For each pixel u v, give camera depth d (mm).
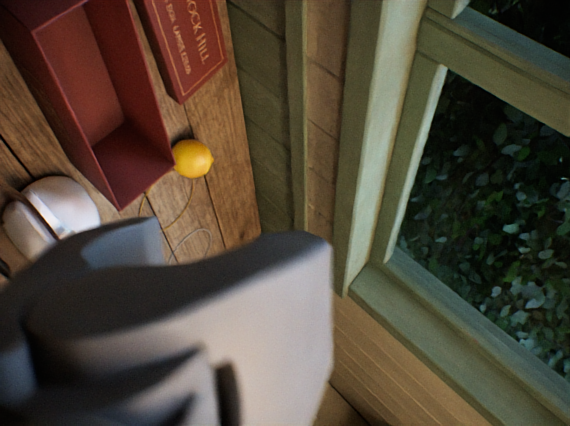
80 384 138
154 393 135
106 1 532
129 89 642
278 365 179
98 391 135
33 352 142
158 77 742
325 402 1837
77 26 597
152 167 689
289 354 183
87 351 135
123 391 134
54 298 154
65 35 591
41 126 634
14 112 597
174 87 733
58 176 680
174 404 141
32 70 523
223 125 936
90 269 175
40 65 487
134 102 658
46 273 170
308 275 188
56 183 667
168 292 154
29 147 636
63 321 142
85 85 647
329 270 214
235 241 1240
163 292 154
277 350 176
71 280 164
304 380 197
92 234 203
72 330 137
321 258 201
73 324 140
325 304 213
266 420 179
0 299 155
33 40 450
